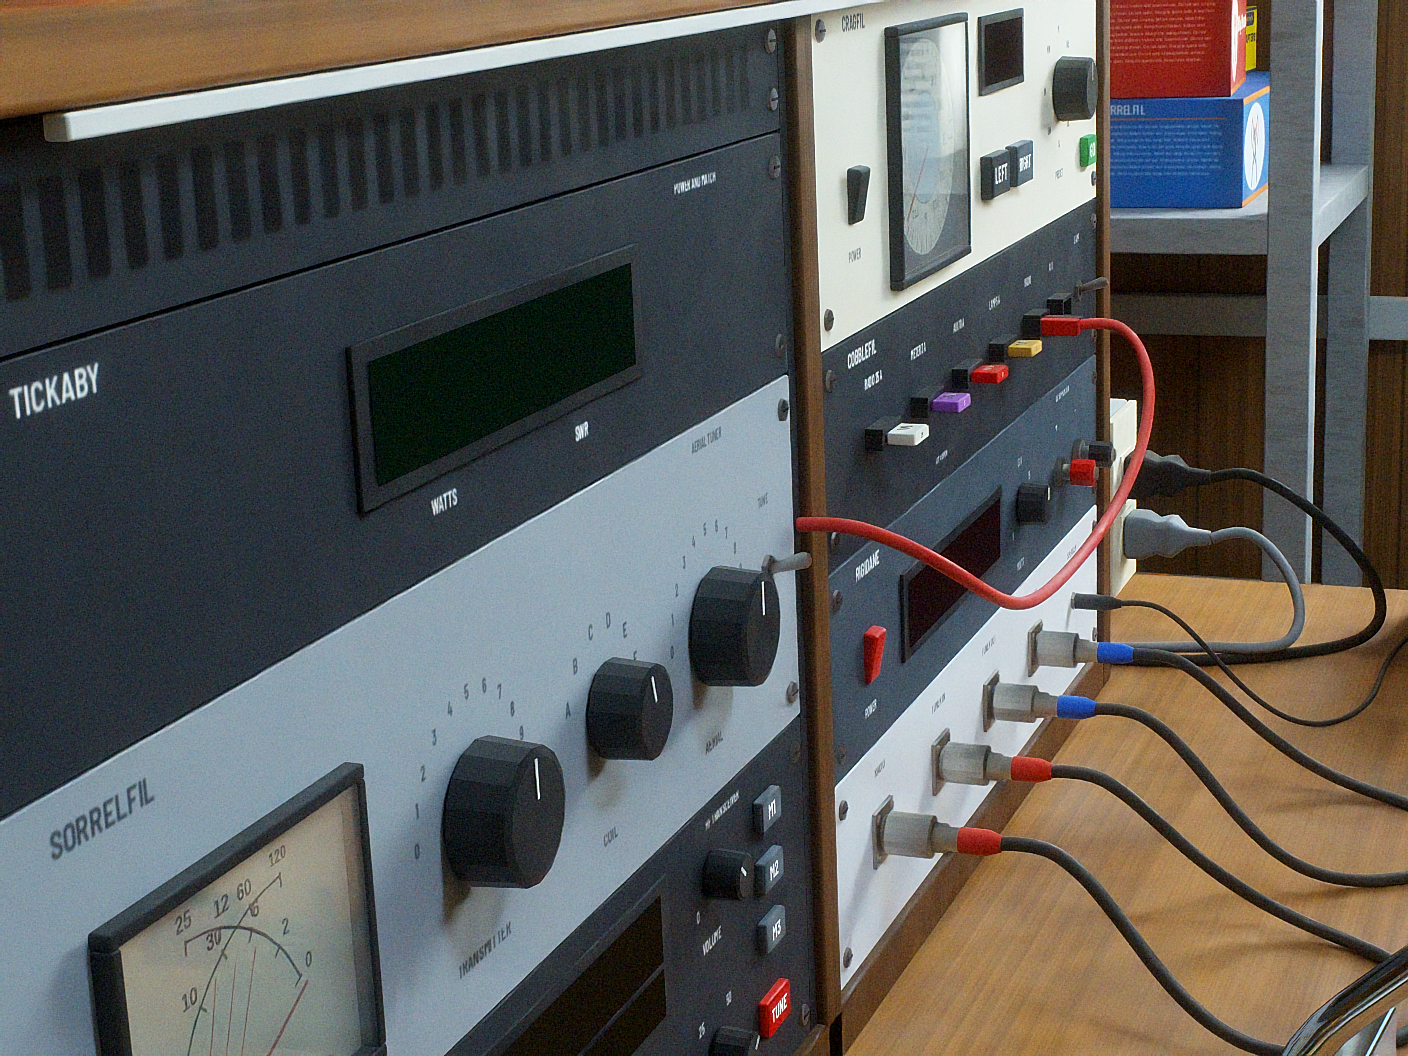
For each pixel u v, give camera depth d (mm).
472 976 670
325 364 578
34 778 481
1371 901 1114
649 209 758
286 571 566
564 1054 727
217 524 538
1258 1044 962
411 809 631
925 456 1062
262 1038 567
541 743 704
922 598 1062
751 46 834
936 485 1085
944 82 1058
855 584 977
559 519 707
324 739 587
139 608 512
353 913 603
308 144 565
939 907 1110
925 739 1086
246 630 552
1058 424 1297
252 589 553
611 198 730
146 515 512
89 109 470
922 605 1062
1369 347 2356
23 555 474
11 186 465
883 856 1028
